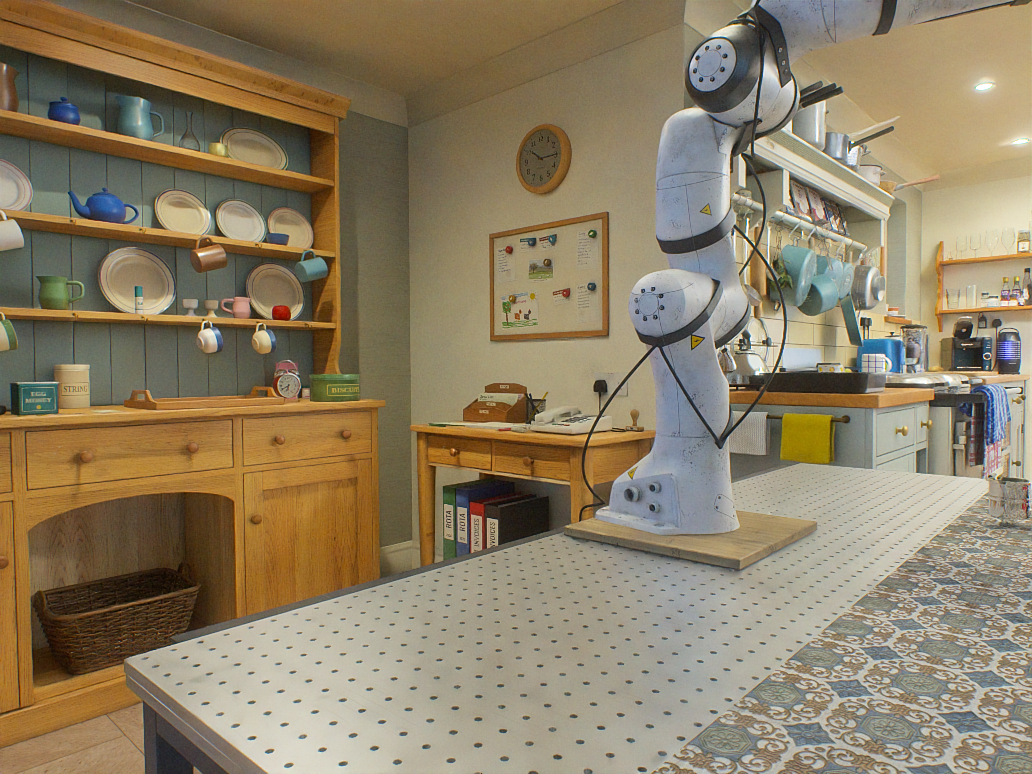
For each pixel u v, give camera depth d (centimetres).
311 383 259.7
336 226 283.1
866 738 47.8
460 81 302.1
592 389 264.7
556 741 47.9
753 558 90.8
